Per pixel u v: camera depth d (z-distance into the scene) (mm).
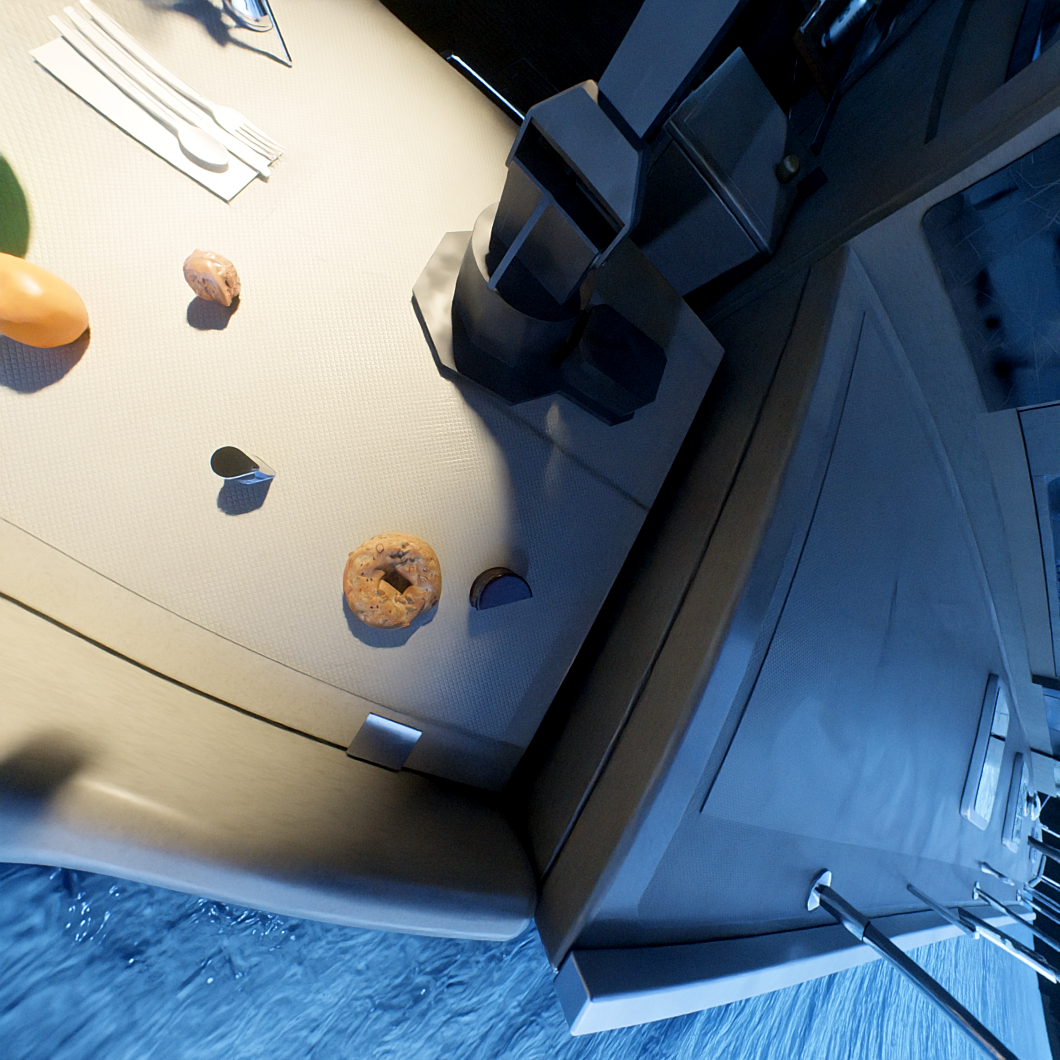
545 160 185
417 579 267
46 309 157
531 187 187
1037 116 248
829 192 517
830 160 587
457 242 293
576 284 233
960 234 320
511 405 322
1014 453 510
